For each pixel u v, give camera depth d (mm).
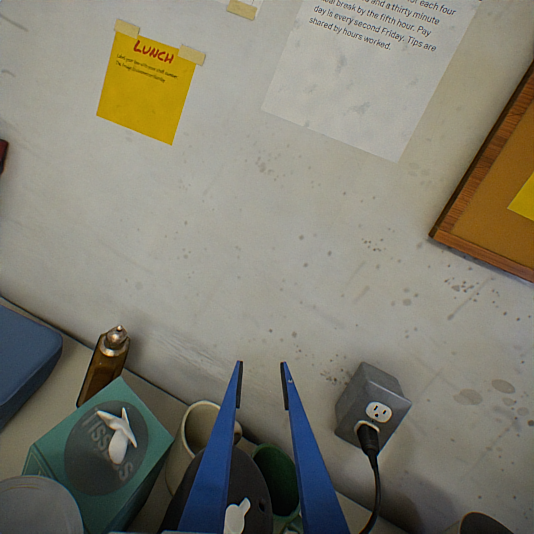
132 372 551
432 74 375
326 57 398
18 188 540
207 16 423
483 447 435
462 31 362
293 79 411
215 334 501
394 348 440
